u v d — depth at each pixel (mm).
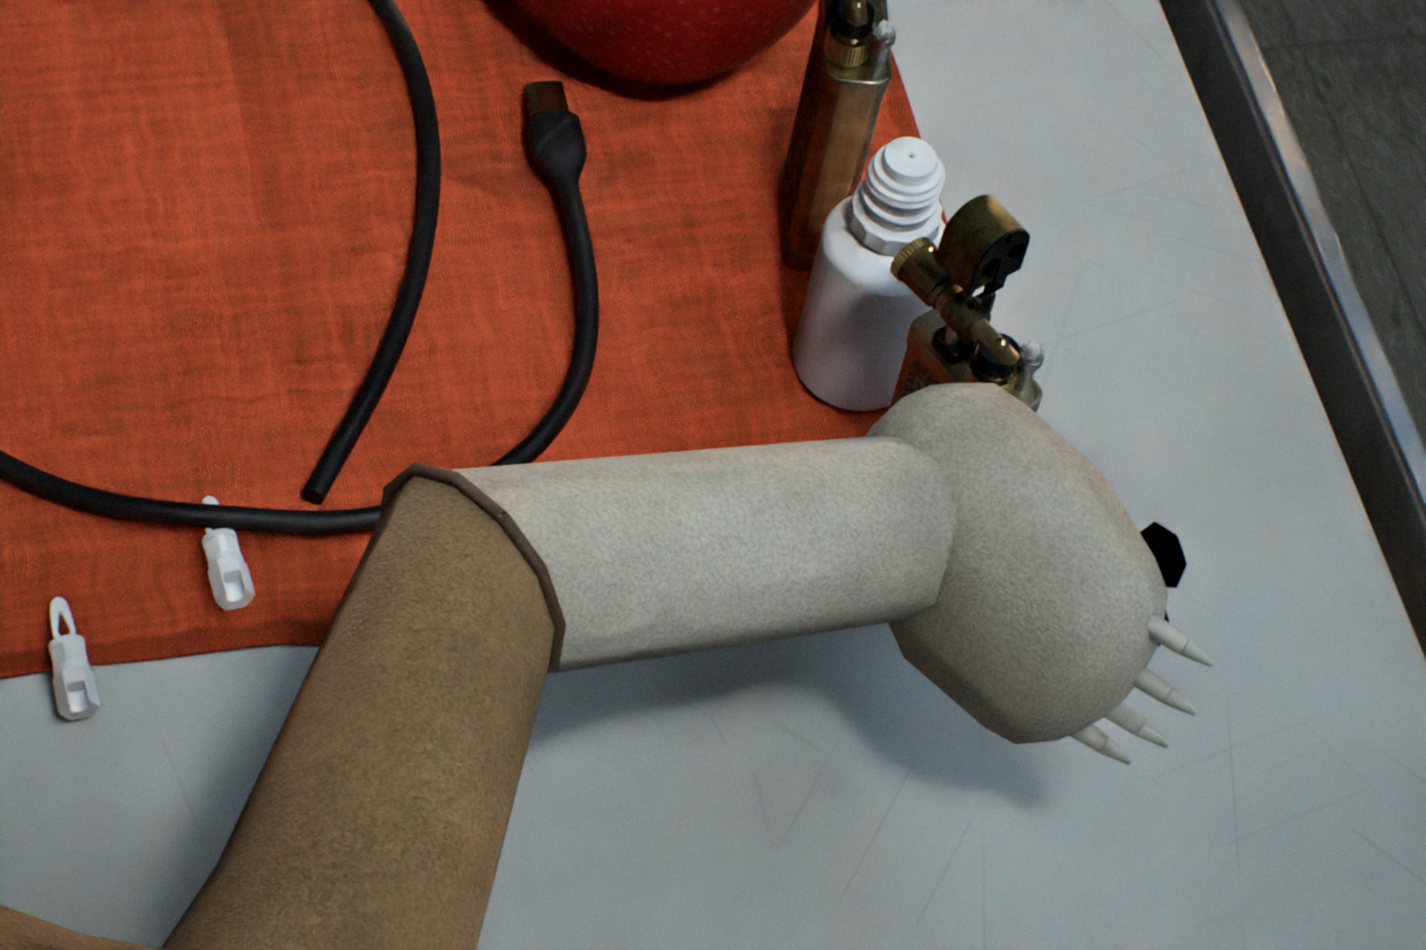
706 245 654
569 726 586
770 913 569
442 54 675
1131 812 590
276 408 617
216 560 587
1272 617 620
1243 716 606
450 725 451
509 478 487
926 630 526
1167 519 630
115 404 612
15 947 404
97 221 637
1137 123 691
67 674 570
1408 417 659
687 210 659
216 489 604
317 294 634
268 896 424
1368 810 597
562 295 642
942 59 695
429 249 639
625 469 497
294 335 627
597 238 651
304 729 450
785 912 569
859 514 509
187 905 555
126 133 652
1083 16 708
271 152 653
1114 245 670
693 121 673
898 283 603
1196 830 590
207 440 610
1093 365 651
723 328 642
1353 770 602
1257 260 673
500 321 636
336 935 421
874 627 607
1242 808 594
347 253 641
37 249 631
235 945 418
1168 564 525
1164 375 651
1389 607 625
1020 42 701
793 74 685
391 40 675
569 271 646
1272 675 612
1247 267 671
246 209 644
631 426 625
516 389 627
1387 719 610
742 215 660
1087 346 653
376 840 433
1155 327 659
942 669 531
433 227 643
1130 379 650
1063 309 658
